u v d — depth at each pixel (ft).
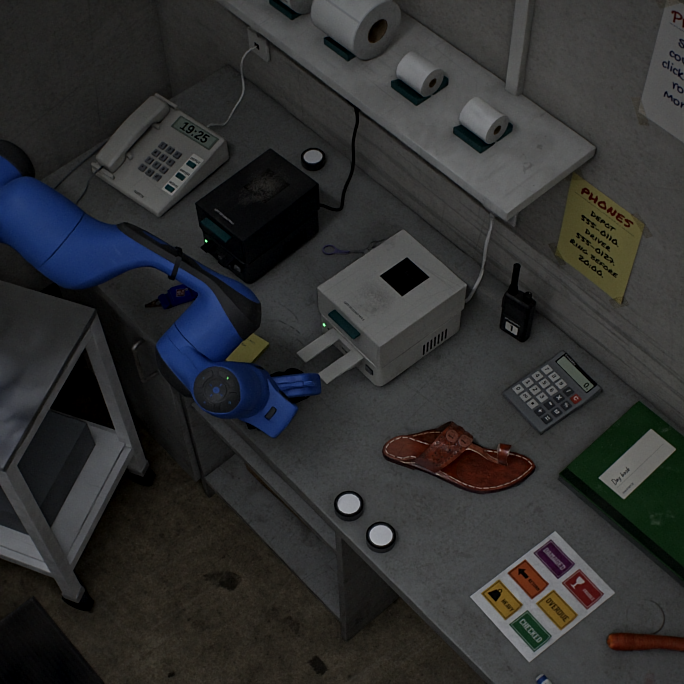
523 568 6.407
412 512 6.620
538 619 6.255
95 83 9.041
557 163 5.850
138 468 9.289
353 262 6.955
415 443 6.786
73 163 8.102
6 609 9.067
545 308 7.234
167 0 8.721
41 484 8.436
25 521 7.707
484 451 6.649
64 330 7.558
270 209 7.188
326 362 7.165
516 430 6.871
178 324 5.873
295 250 7.626
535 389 6.951
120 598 9.086
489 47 6.102
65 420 8.710
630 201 5.970
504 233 7.084
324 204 7.698
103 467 8.871
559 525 6.545
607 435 6.757
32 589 9.148
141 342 7.689
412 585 6.391
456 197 7.262
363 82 6.194
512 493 6.659
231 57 8.479
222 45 8.473
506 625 6.245
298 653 8.806
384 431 6.900
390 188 7.839
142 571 9.198
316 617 8.951
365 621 8.816
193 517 9.428
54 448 8.588
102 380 8.227
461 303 6.962
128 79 9.259
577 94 5.786
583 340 7.114
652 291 6.282
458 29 6.213
